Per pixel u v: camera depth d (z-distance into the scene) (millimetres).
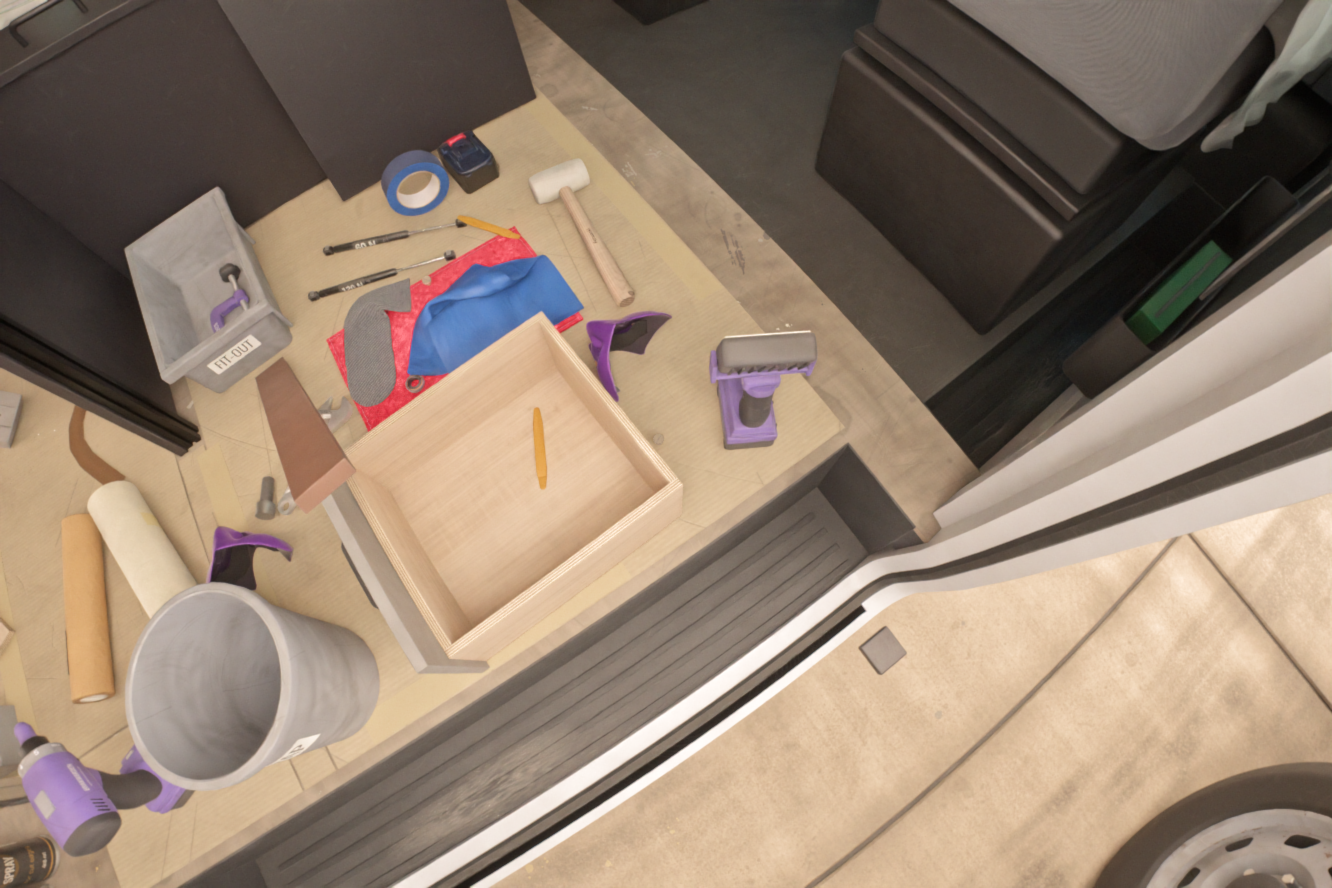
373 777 823
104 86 741
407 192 1096
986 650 1348
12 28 630
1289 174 928
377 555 665
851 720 1306
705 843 1219
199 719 606
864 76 835
